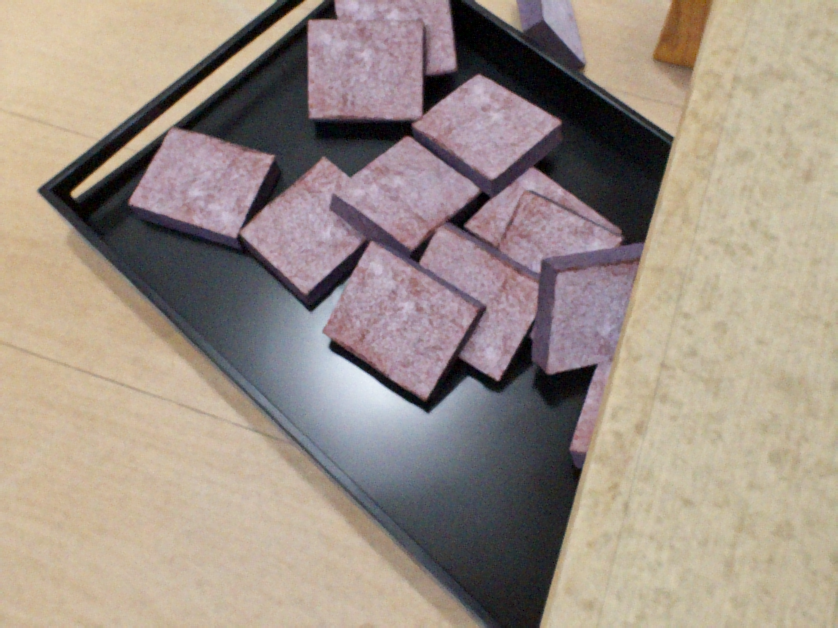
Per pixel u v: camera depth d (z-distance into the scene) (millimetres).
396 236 578
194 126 678
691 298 293
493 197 620
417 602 537
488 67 695
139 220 644
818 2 345
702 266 298
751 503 265
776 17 343
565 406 576
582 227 556
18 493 572
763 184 311
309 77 648
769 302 292
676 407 278
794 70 332
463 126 639
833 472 268
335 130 673
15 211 662
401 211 595
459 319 550
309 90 650
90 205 649
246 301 614
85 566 551
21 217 660
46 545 557
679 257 300
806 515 263
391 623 532
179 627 535
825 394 278
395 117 650
